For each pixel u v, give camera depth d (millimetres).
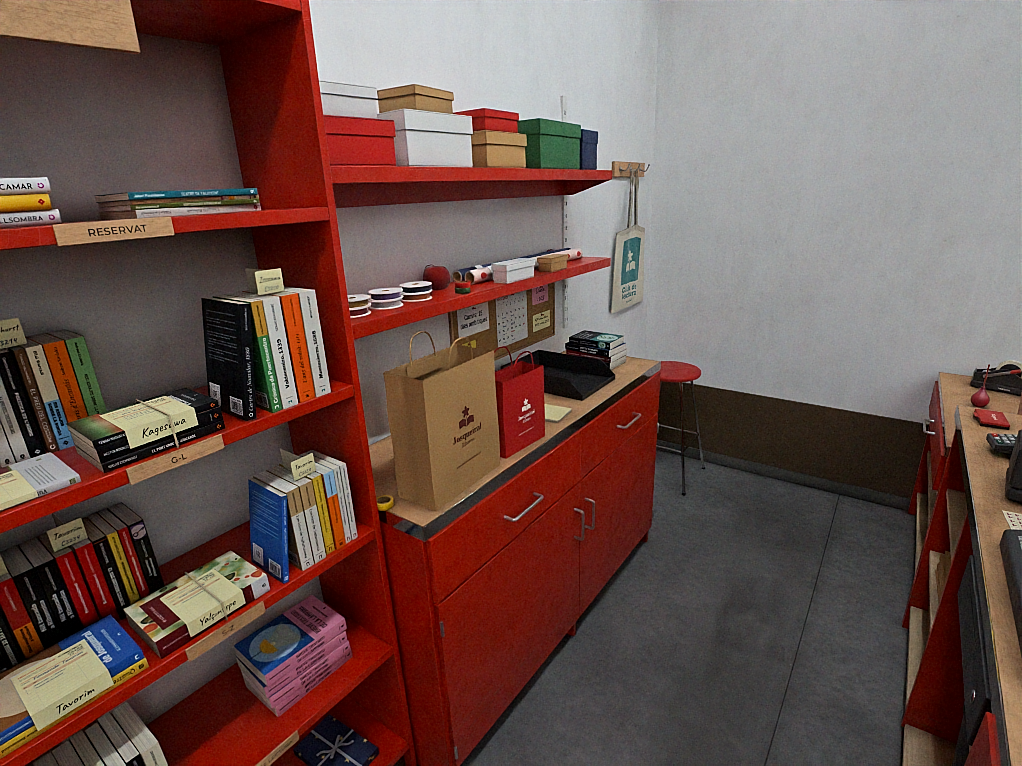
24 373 819
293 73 961
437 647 1321
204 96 1064
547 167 1749
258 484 1090
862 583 2206
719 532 2585
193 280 1110
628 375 2088
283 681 1183
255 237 1190
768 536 2538
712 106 2677
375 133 1188
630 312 3012
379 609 1356
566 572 1819
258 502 1097
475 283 1689
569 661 1908
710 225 2854
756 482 3004
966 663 919
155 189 1023
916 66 2173
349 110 1155
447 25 1577
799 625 2012
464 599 1350
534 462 1535
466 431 1286
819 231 2564
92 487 770
